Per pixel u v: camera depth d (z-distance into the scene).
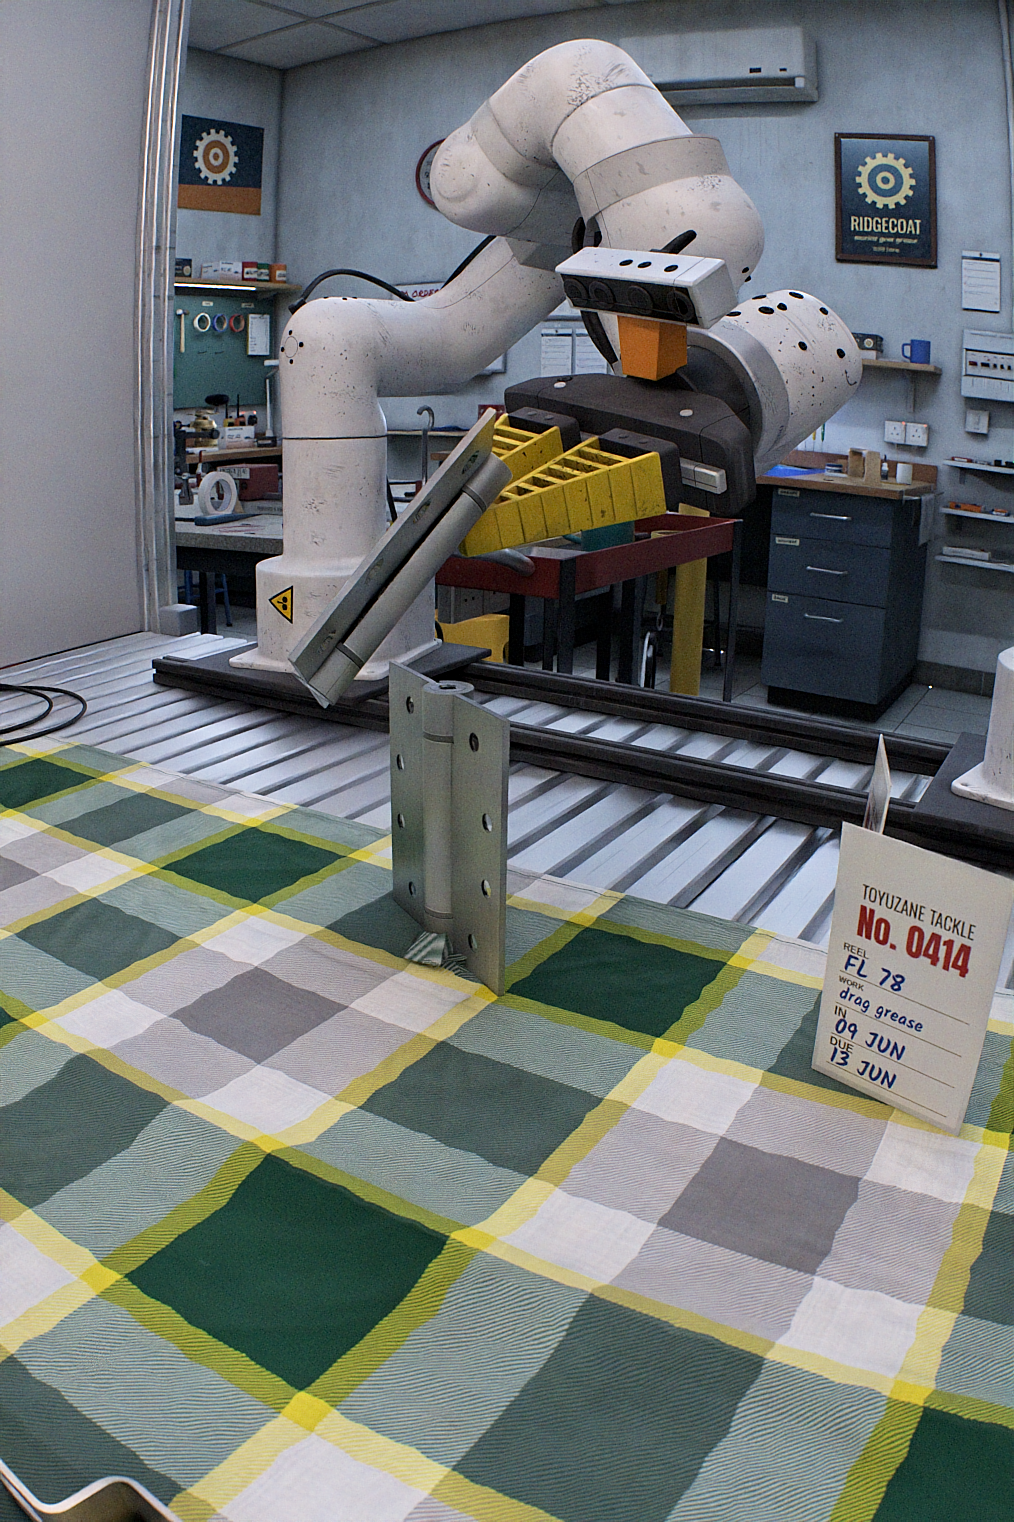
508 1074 0.383
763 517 4.259
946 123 3.385
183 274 4.508
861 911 0.350
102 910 0.493
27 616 0.952
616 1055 0.395
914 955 0.337
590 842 0.590
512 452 0.482
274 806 0.626
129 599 1.058
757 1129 0.350
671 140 0.525
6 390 0.872
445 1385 0.245
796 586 3.561
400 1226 0.295
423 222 4.700
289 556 0.816
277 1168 0.318
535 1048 0.399
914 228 3.590
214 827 0.594
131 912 0.492
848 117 3.579
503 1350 0.256
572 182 0.587
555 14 4.038
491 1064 0.389
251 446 4.783
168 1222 0.298
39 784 0.650
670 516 1.857
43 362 0.899
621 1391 0.242
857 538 3.403
